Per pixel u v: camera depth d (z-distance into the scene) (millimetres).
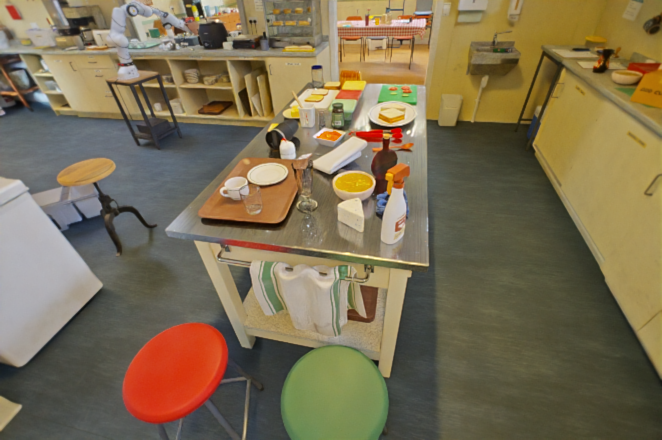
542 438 1309
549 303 1818
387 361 1414
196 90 4284
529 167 3009
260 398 1475
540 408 1396
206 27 3490
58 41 4149
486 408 1404
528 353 1592
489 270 2029
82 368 1624
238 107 3916
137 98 3257
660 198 1505
